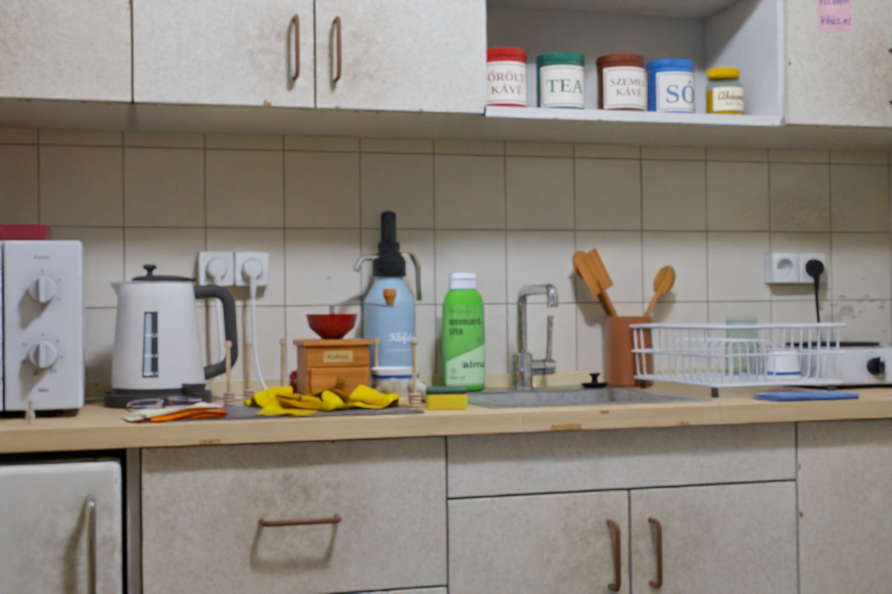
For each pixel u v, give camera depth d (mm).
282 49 2059
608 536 1927
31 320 1842
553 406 1956
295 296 2370
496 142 2485
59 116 2119
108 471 1700
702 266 2604
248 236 2347
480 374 2333
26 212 2240
